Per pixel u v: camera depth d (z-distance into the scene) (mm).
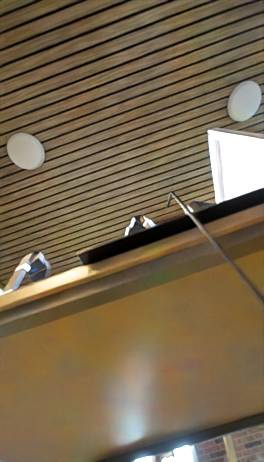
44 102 1875
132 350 491
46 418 629
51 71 1767
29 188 2265
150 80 1921
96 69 1801
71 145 2096
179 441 921
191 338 499
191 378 621
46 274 882
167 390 644
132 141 2157
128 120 2073
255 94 2026
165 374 583
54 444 759
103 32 1683
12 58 1690
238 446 2822
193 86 1994
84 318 405
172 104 2025
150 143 2220
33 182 2237
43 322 346
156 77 1915
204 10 1696
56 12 1607
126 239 381
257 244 318
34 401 560
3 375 472
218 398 743
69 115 1955
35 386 518
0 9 1533
